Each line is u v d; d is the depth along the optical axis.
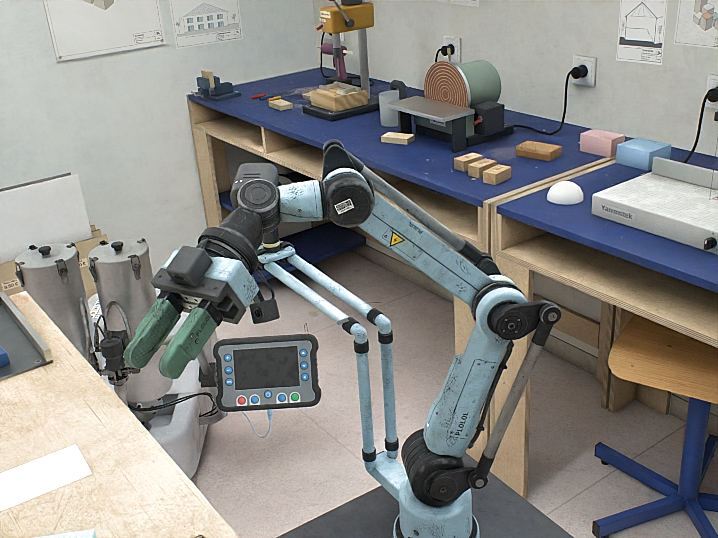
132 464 1.249
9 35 2.853
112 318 2.217
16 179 3.015
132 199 3.303
